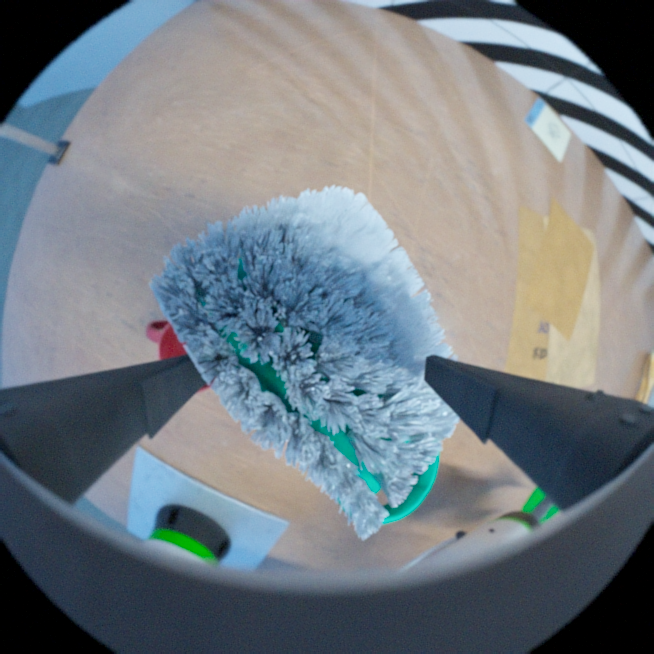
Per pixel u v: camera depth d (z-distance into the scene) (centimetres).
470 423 6.5
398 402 10.6
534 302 37.8
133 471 39.5
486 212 36.1
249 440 39.8
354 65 32.2
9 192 97.1
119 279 36.3
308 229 10.3
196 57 30.6
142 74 30.3
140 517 41.1
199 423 39.4
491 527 22.5
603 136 25.0
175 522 37.2
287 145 34.4
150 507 40.6
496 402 5.6
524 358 39.0
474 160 34.9
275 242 9.4
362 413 10.1
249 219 9.0
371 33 30.6
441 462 41.1
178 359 8.0
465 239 36.6
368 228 11.3
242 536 41.4
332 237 10.4
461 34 27.3
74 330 37.0
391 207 35.9
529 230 36.3
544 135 33.3
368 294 10.6
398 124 34.1
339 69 32.4
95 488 41.5
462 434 40.5
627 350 40.1
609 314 38.7
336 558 43.8
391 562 44.4
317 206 10.5
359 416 9.4
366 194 35.7
